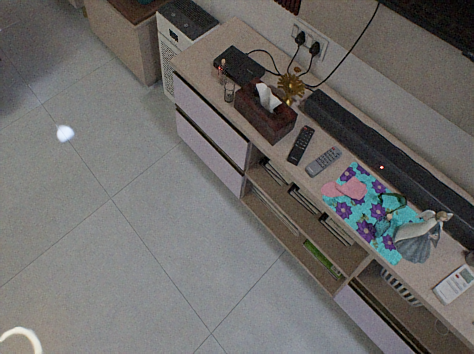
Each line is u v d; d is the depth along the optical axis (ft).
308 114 4.477
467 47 3.033
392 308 4.077
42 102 6.994
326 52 4.595
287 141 4.322
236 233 5.607
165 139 6.535
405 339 4.057
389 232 3.718
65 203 5.867
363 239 3.684
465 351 3.846
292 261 5.377
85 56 7.666
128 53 6.858
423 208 3.793
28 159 6.309
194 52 5.126
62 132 6.619
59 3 8.627
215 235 5.589
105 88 7.184
